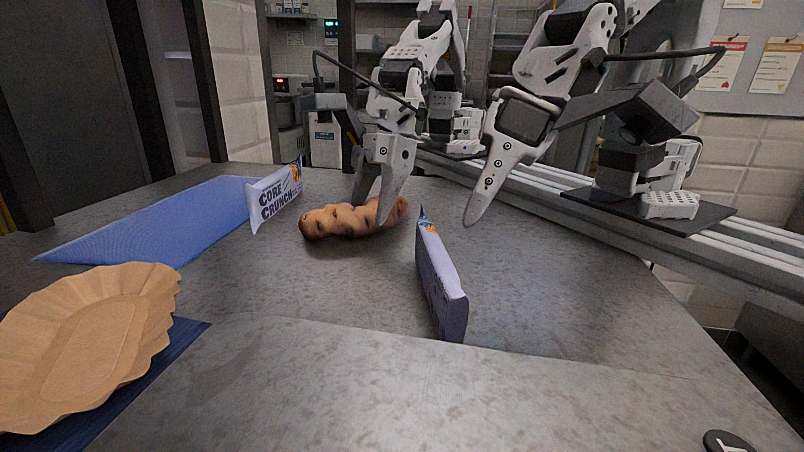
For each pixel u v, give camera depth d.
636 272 0.351
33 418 0.184
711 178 1.279
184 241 0.376
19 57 1.391
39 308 0.250
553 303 0.299
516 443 0.134
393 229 0.428
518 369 0.167
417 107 0.366
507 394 0.154
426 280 0.276
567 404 0.150
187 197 0.498
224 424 0.137
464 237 0.413
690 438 0.137
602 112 0.229
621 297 0.310
